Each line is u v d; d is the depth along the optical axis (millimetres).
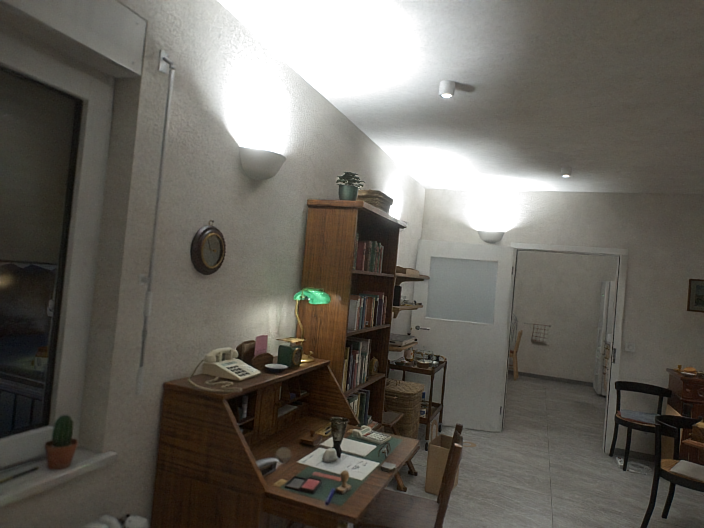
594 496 3818
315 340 2867
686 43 2052
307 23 2176
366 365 3275
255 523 1722
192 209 2006
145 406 1846
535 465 4381
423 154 4230
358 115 3360
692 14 1844
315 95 2952
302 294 2518
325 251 2875
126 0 1624
